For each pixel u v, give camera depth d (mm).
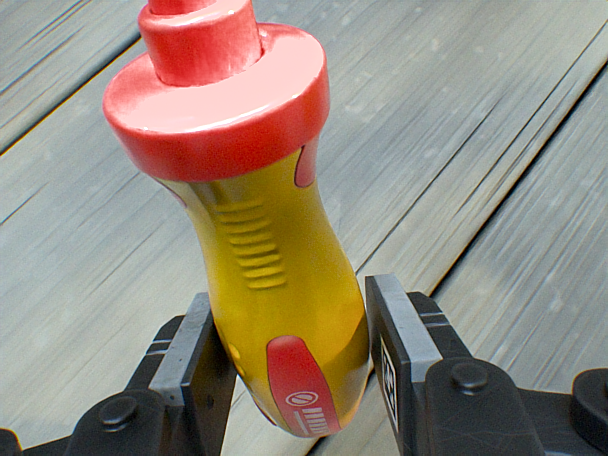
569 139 216
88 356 181
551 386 179
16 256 194
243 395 177
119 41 232
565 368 181
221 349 88
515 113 220
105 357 181
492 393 55
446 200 205
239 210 50
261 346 70
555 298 191
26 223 199
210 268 65
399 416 71
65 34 233
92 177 207
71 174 207
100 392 177
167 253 195
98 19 236
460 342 75
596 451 51
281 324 67
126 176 207
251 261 59
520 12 241
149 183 206
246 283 62
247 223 53
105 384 178
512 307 189
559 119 220
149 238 198
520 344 184
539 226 201
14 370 179
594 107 222
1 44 231
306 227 60
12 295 189
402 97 222
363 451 171
